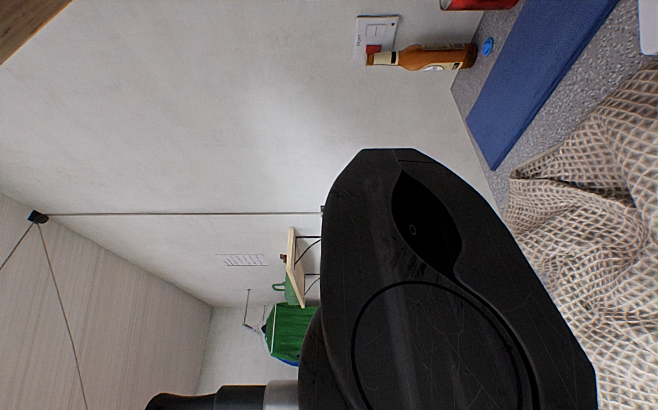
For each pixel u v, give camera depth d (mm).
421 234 115
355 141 825
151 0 508
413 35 562
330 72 632
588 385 57
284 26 547
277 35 562
